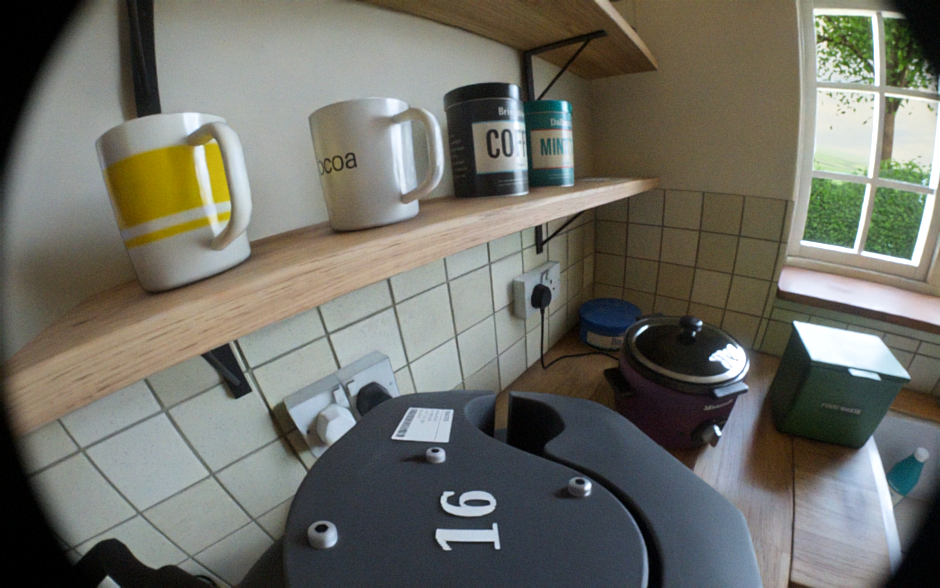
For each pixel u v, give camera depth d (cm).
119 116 14.8
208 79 19.8
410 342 45.4
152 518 19.1
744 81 49.3
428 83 38.9
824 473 31.7
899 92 34.5
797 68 40.2
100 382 7.2
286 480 32.4
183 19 15.9
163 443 20.9
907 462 28.3
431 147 18.8
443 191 45.5
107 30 11.3
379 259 17.3
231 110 22.4
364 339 39.2
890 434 34.8
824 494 28.7
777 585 20.9
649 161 72.6
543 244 65.9
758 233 58.8
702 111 58.7
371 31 30.5
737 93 51.5
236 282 12.0
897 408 34.9
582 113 74.3
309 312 32.8
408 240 18.6
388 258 17.8
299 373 32.9
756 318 64.5
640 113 69.1
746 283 64.3
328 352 35.5
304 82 26.9
